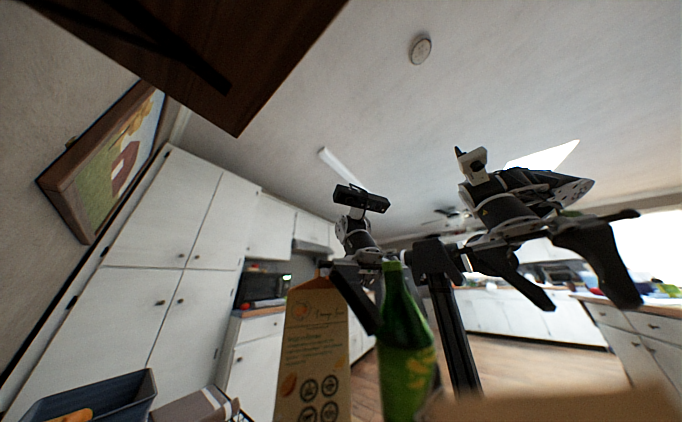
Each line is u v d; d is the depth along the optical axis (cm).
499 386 161.2
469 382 38.7
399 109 126.9
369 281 43.7
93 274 79.3
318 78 106.0
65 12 11.2
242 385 102.8
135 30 15.7
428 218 357.8
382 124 138.7
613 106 129.8
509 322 278.0
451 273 45.0
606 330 127.9
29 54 18.3
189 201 116.8
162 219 102.9
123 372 78.1
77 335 71.3
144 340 85.4
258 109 23.2
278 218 194.5
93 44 16.5
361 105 123.2
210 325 108.6
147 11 14.7
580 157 185.4
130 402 55.9
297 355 18.0
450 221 291.3
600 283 15.4
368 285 44.5
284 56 17.9
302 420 16.0
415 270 51.9
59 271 60.6
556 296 257.7
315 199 260.4
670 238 248.8
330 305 21.1
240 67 18.6
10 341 52.4
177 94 21.1
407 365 13.2
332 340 19.5
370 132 145.8
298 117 130.6
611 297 14.7
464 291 327.3
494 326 286.9
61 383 66.1
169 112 90.7
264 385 112.8
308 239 228.0
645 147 173.6
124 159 58.2
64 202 35.0
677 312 79.6
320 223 260.9
